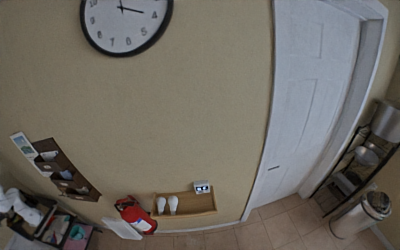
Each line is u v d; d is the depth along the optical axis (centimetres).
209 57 35.5
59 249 50.5
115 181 61.5
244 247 95.4
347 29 37.3
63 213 86.7
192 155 55.2
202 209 58.7
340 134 73.7
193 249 100.9
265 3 26.8
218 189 73.0
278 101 44.1
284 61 36.0
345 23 35.6
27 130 36.5
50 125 38.3
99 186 63.9
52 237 58.9
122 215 57.7
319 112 67.9
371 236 47.5
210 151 55.1
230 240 105.2
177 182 64.8
